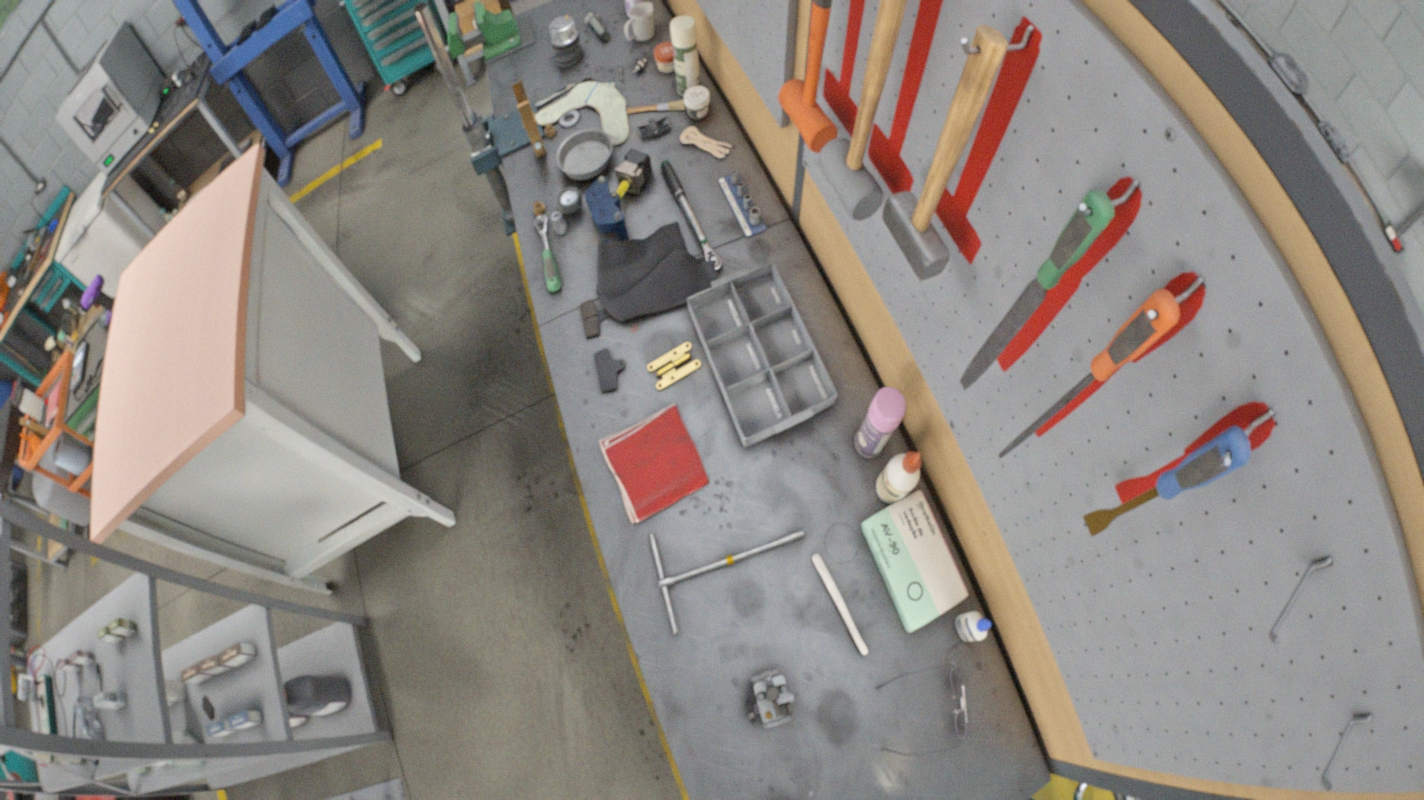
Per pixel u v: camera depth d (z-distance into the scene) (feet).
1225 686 1.253
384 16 7.399
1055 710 2.552
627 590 3.104
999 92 1.552
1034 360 1.907
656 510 3.239
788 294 3.624
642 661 2.966
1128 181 1.208
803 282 3.812
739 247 3.914
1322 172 0.685
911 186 2.294
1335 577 0.810
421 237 7.675
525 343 6.994
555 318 3.727
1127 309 1.379
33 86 3.093
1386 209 3.831
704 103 4.242
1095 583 1.892
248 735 3.487
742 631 3.030
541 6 5.142
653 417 3.440
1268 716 1.062
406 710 5.357
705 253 3.831
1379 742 0.622
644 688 5.575
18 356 5.512
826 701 2.891
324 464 3.916
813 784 2.730
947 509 3.229
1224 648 1.247
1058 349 1.753
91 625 2.296
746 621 3.049
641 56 4.720
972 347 2.297
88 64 3.883
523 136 4.325
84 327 6.752
